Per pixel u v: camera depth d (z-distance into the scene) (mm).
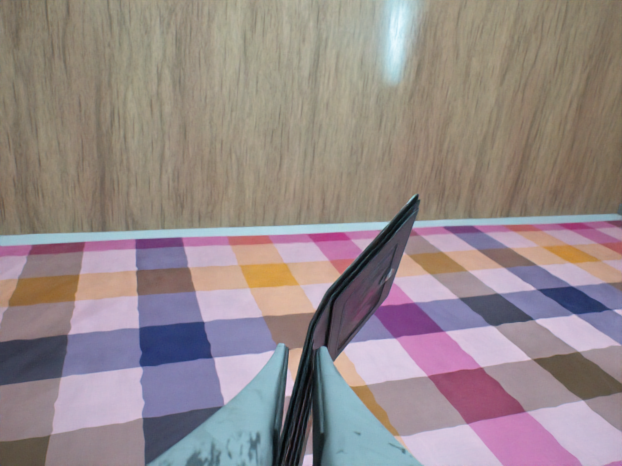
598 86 1019
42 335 524
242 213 861
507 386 518
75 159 740
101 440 402
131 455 391
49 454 384
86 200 767
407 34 840
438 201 992
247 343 546
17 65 672
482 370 541
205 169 811
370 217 953
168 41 722
